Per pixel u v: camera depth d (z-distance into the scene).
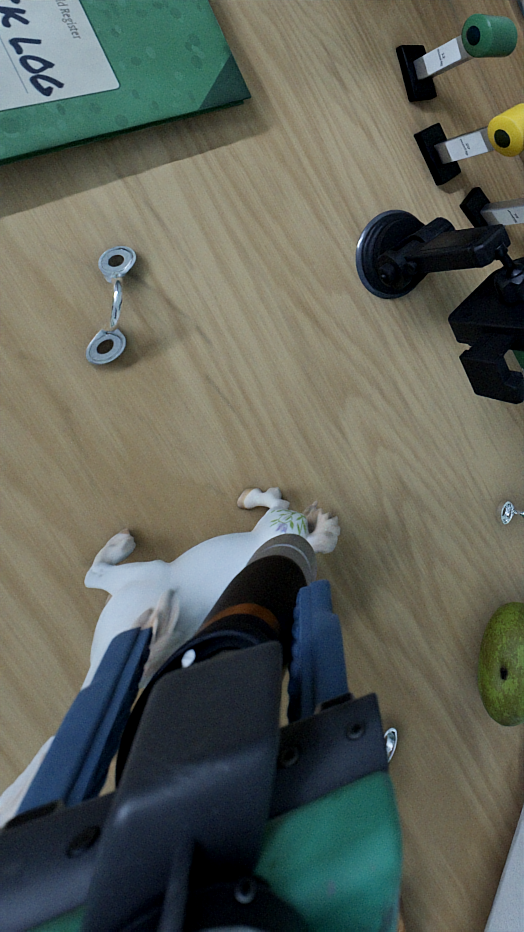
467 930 0.286
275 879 0.075
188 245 0.265
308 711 0.112
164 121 0.270
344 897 0.075
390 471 0.323
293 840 0.080
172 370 0.245
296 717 0.114
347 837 0.081
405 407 0.344
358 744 0.097
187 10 0.282
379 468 0.317
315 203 0.331
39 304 0.214
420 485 0.337
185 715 0.085
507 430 0.415
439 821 0.289
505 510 0.389
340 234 0.339
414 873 0.272
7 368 0.202
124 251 0.241
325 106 0.357
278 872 0.076
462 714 0.318
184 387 0.247
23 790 0.132
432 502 0.341
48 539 0.199
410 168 0.407
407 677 0.297
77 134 0.228
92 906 0.067
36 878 0.075
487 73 0.518
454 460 0.365
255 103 0.316
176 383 0.245
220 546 0.200
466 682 0.326
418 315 0.374
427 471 0.344
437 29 0.483
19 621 0.188
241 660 0.097
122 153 0.253
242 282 0.282
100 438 0.218
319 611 0.144
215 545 0.200
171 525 0.230
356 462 0.306
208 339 0.261
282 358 0.288
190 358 0.253
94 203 0.238
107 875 0.068
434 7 0.488
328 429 0.298
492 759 0.326
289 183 0.320
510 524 0.391
